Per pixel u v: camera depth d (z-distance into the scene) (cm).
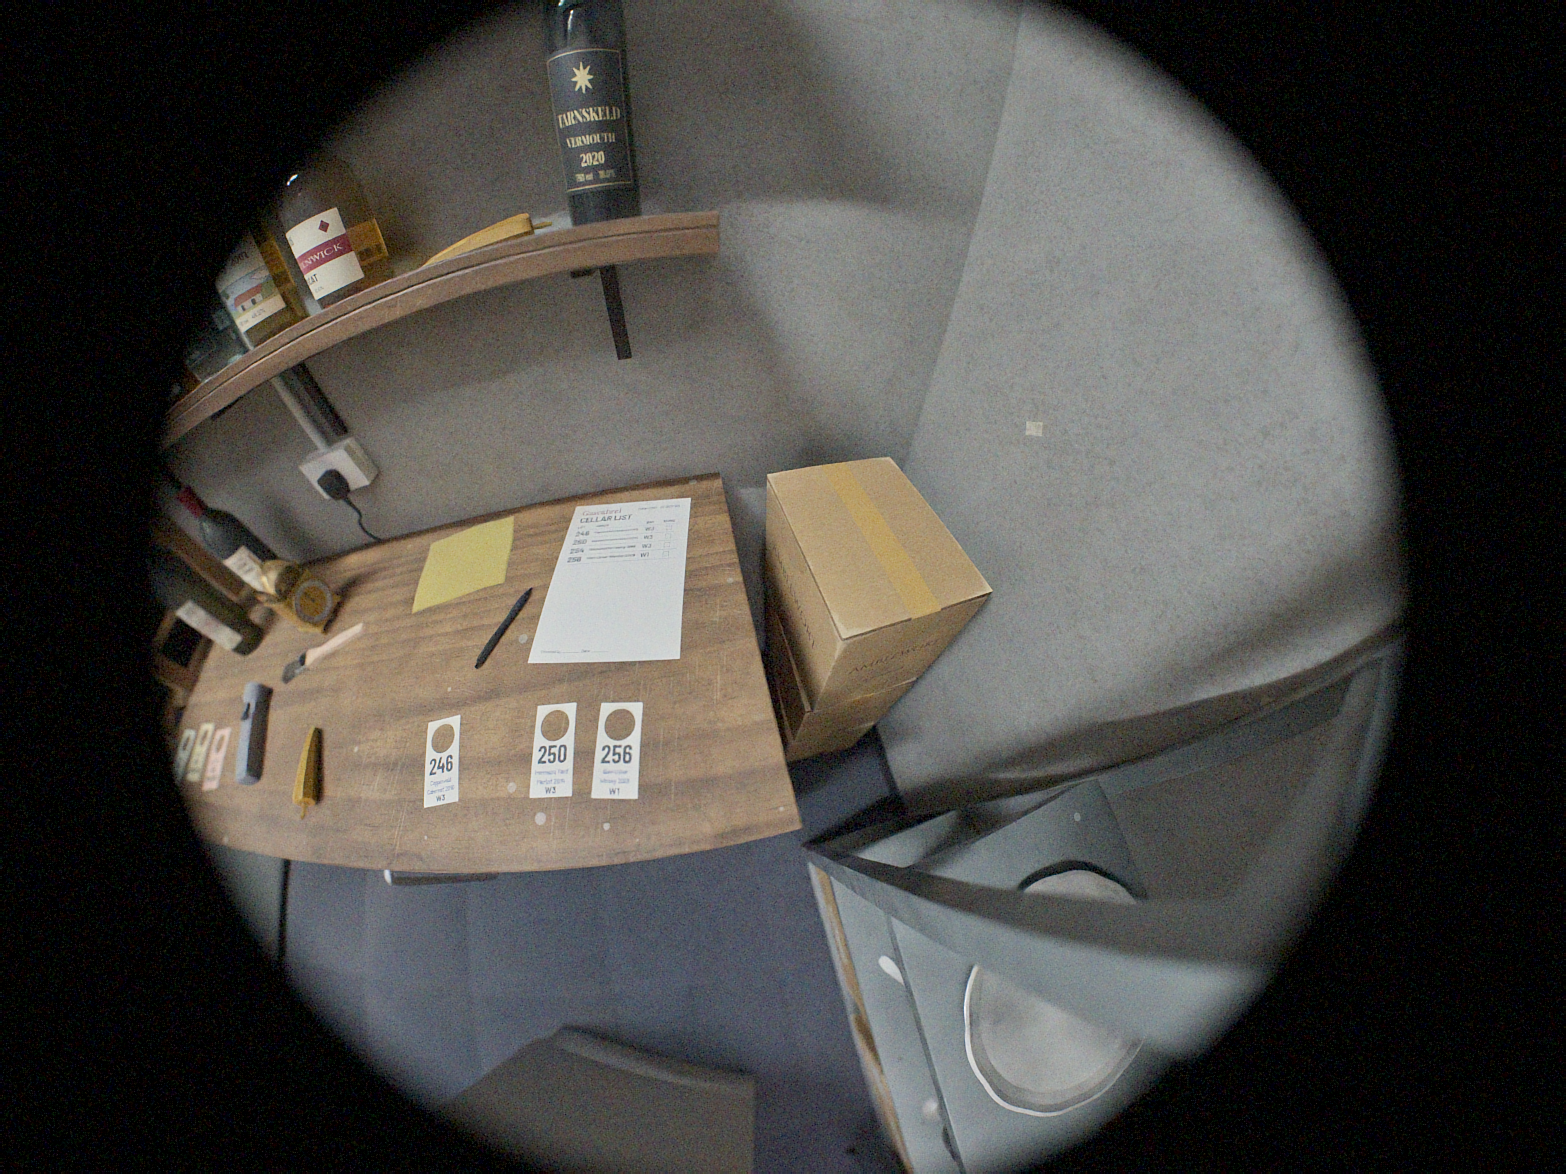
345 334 18.7
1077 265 28.7
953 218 38.9
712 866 97.5
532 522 57.8
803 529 54.5
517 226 24.2
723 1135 37.6
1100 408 32.2
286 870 65.0
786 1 16.7
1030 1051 18.9
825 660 52.6
